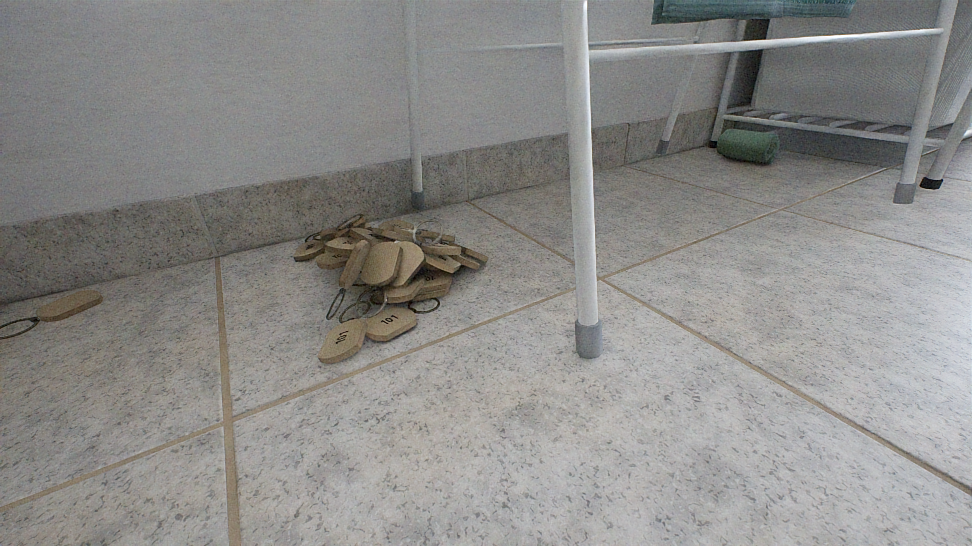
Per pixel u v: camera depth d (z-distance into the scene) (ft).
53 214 1.345
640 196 2.073
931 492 0.725
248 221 1.608
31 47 1.183
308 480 0.774
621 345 1.083
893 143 2.833
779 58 2.506
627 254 1.531
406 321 1.161
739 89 2.931
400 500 0.735
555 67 2.085
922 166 2.360
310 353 1.091
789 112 2.547
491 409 0.909
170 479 0.786
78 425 0.907
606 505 0.717
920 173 2.265
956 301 1.215
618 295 1.291
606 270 1.432
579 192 0.850
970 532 0.668
